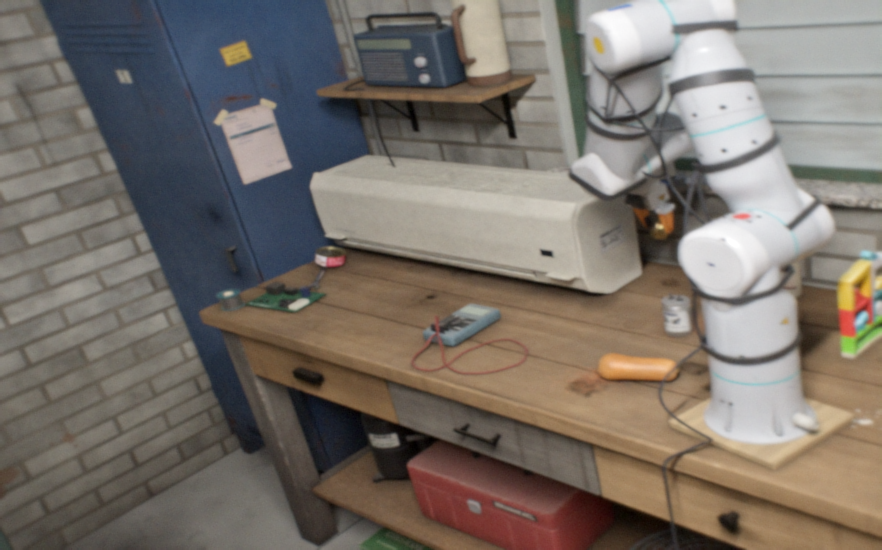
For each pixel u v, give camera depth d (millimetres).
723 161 1371
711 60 1346
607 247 2060
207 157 2376
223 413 3145
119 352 2879
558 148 2283
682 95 1370
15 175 2565
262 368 2363
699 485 1561
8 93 2514
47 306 2698
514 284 2240
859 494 1379
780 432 1499
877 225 1876
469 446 1943
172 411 3052
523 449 1826
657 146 1481
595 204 1997
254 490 3020
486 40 2112
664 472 1511
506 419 1811
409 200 2251
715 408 1539
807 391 1639
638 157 1625
